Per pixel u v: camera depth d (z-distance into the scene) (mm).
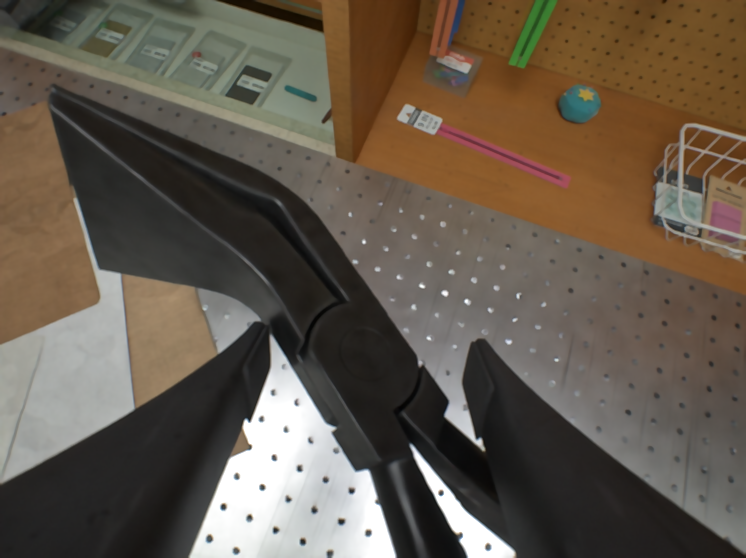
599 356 378
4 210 412
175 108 468
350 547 319
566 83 729
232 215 95
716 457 349
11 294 380
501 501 74
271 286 92
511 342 381
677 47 619
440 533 76
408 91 712
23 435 338
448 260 409
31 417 343
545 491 60
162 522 53
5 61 488
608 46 658
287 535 321
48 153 440
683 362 378
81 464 56
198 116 465
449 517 328
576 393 372
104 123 79
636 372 374
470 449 89
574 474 62
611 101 717
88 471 55
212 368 80
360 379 88
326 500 330
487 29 709
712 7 555
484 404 86
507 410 77
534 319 389
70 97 76
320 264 103
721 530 329
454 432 90
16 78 481
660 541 52
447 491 335
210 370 79
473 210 430
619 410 361
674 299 400
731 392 369
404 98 706
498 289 403
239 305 387
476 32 722
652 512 56
